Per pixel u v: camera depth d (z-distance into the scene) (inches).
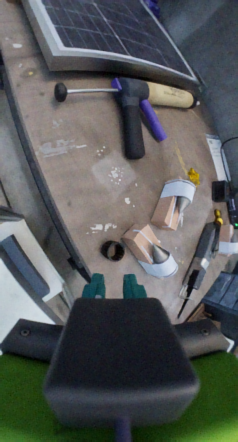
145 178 11.86
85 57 6.80
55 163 8.46
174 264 9.65
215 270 18.29
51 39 5.46
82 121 9.25
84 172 9.39
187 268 14.66
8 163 33.04
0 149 31.63
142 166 11.74
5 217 14.41
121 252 9.86
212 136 19.06
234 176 23.02
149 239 10.06
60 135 8.55
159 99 11.09
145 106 10.59
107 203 10.18
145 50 9.65
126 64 8.65
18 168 34.48
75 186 9.11
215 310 59.78
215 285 70.35
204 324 2.14
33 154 8.33
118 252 10.14
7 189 33.21
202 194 16.26
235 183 23.42
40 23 4.92
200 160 16.46
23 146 28.14
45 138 8.09
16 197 34.46
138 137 10.00
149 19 10.77
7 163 32.90
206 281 17.02
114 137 10.51
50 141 8.25
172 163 13.63
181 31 14.51
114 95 10.30
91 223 9.61
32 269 27.85
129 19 8.92
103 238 10.01
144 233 9.86
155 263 10.13
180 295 14.22
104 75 10.07
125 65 8.75
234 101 16.42
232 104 16.95
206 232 15.42
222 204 19.32
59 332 2.01
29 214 36.22
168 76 11.55
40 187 30.08
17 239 29.76
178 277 13.92
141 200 11.61
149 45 10.04
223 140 21.60
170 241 13.22
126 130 10.06
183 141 14.84
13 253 26.04
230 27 9.72
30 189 36.30
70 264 41.24
